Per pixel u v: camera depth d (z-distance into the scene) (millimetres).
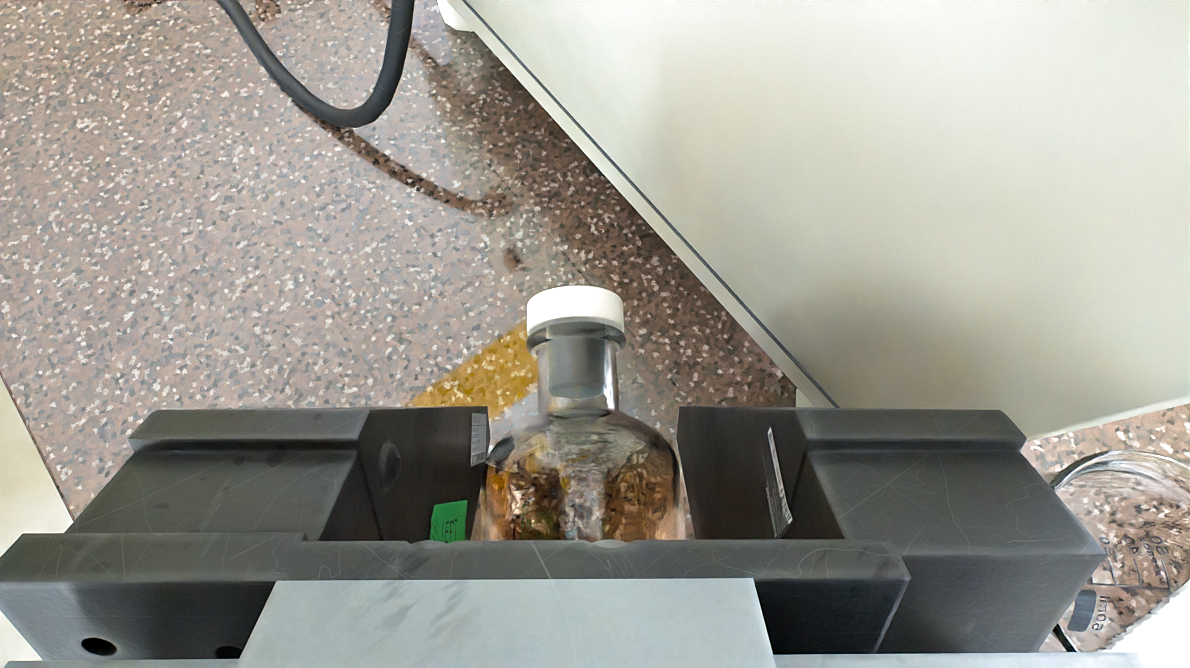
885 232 95
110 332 192
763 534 86
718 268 149
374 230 206
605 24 125
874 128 85
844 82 84
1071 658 52
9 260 200
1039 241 74
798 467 72
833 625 56
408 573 52
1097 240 69
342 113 206
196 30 231
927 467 68
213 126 218
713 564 53
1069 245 72
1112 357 76
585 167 215
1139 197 62
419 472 94
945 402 108
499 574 52
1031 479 67
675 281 202
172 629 55
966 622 65
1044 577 61
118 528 60
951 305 93
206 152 214
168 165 212
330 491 64
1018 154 70
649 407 188
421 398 188
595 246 205
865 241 100
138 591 52
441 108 222
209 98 222
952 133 75
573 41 140
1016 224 76
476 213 209
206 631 55
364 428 71
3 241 202
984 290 86
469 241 205
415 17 236
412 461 90
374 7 237
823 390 142
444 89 225
